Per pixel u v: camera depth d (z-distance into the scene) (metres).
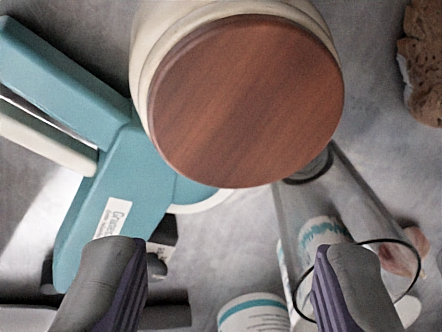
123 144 0.358
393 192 0.492
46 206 0.438
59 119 0.344
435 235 0.548
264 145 0.273
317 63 0.245
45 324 0.532
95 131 0.353
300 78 0.249
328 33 0.272
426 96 0.403
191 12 0.241
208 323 0.586
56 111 0.338
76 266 0.431
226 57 0.236
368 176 0.472
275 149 0.276
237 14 0.234
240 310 0.545
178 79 0.240
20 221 0.445
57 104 0.335
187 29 0.237
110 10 0.337
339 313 0.090
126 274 0.099
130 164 0.370
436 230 0.542
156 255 0.435
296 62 0.243
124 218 0.402
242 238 0.500
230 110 0.255
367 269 0.101
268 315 0.534
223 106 0.253
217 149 0.270
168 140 0.262
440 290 0.625
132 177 0.378
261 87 0.249
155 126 0.255
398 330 0.085
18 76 0.317
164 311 0.534
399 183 0.485
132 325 0.101
